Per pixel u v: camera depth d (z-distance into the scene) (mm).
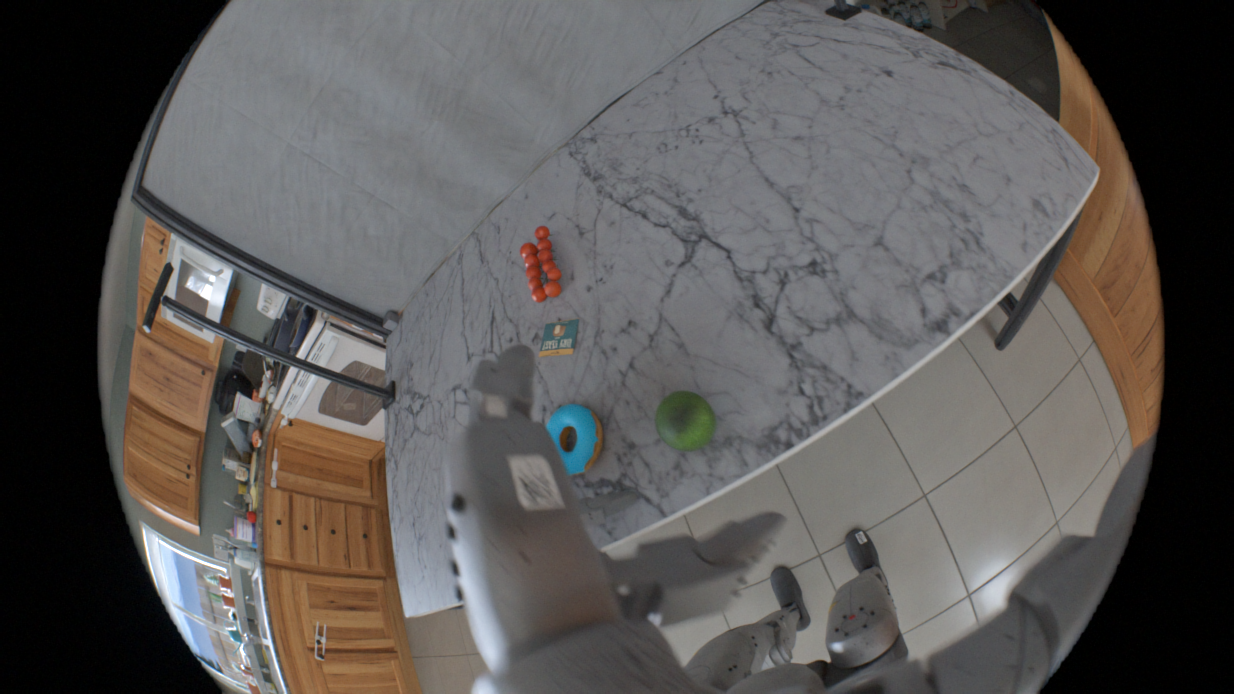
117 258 508
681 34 742
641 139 724
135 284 908
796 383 417
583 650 71
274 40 386
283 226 720
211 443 1572
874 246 412
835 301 421
